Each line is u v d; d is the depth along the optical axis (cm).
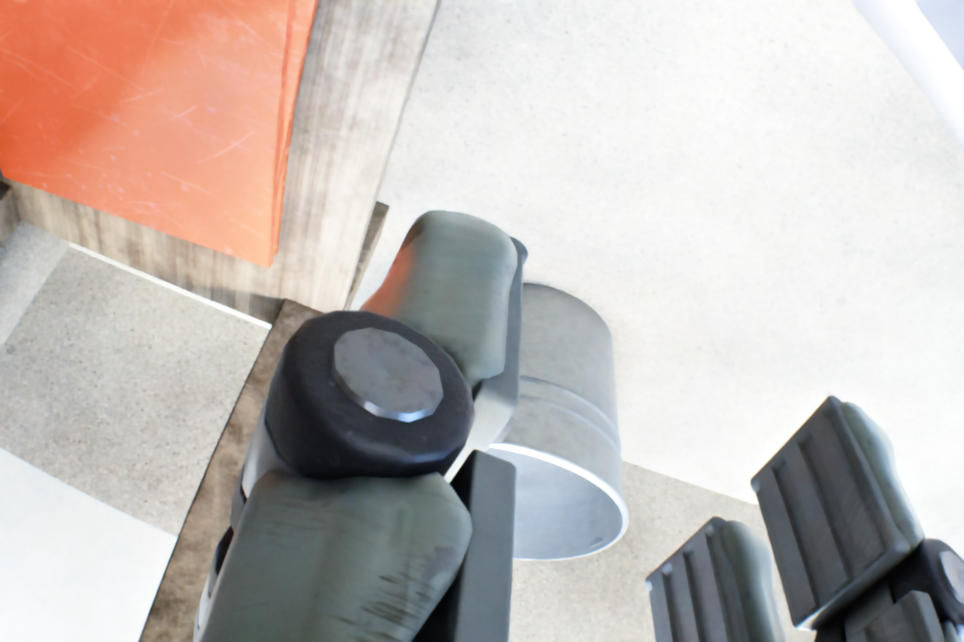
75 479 79.4
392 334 5.2
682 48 56.0
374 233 75.1
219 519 52.7
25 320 88.7
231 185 52.9
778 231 68.4
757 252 71.3
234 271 65.6
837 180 61.6
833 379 83.6
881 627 6.3
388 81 46.0
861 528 7.2
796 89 55.7
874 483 7.4
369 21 42.5
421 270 6.5
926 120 53.3
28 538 72.4
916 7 24.8
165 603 47.2
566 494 87.4
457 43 60.9
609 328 86.0
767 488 9.2
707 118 60.8
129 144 51.5
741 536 10.0
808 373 83.9
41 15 42.3
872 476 7.6
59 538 74.2
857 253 67.6
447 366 5.3
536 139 67.3
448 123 68.1
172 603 47.4
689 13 53.3
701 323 81.6
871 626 6.4
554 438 66.7
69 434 82.4
